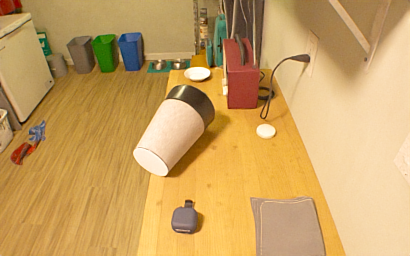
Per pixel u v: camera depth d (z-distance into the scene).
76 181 1.844
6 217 1.591
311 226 0.570
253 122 0.886
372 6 0.420
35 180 1.843
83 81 2.973
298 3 0.788
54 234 1.515
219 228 0.592
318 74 0.677
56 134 2.249
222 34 1.921
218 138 0.827
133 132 2.259
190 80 1.104
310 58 0.712
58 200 1.712
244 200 0.650
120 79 2.978
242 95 0.901
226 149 0.789
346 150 0.543
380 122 0.421
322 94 0.659
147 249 0.553
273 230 0.577
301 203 0.619
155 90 2.775
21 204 1.675
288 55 0.926
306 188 0.673
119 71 3.132
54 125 2.349
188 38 3.198
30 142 2.169
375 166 0.437
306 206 0.608
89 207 1.677
